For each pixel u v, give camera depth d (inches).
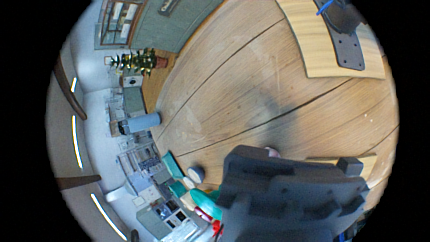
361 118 2.73
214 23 7.92
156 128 24.81
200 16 35.92
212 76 10.02
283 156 7.73
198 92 11.75
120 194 60.91
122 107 113.19
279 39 5.44
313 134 5.85
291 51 5.29
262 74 7.22
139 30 25.56
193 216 116.42
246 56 7.48
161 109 19.52
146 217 62.37
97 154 61.78
